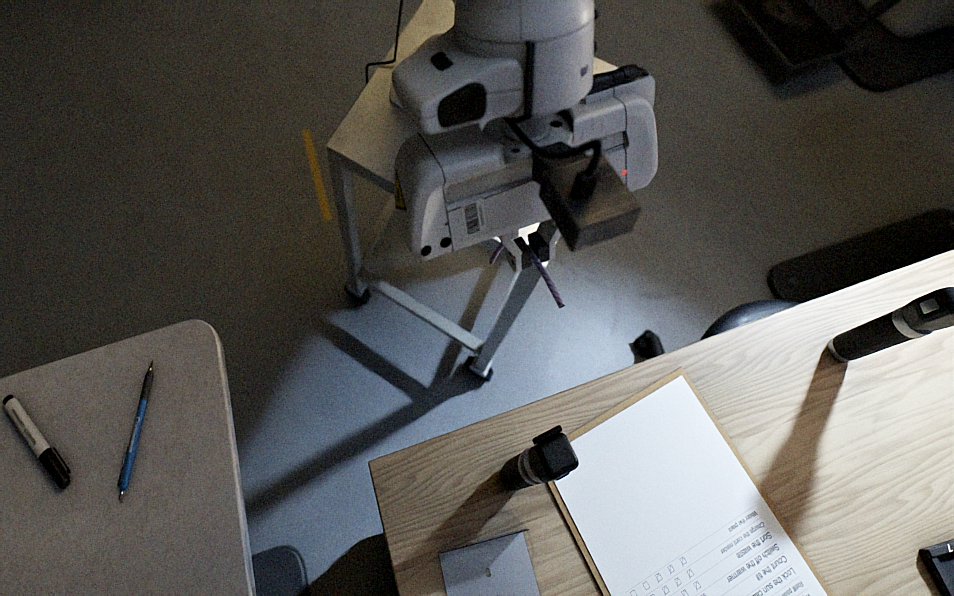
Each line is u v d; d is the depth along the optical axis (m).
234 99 1.911
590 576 0.629
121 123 1.884
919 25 1.817
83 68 2.016
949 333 0.739
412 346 1.473
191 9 2.138
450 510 0.668
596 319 1.483
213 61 2.001
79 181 1.778
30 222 1.712
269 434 1.383
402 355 1.462
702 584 0.617
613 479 0.671
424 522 0.663
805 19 1.790
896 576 0.615
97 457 0.680
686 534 0.640
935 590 0.607
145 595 0.609
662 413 0.704
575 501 0.662
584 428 0.702
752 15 1.812
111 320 1.546
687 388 0.717
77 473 0.672
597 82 0.402
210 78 1.963
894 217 1.583
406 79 0.375
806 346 0.740
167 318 1.542
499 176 0.400
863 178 1.648
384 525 0.664
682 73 1.874
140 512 0.649
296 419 1.397
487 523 0.659
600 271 1.548
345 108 1.869
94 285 1.600
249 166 1.775
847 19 1.923
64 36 2.102
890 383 0.713
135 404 0.709
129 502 0.654
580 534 0.646
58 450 0.686
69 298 1.584
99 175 1.785
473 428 0.711
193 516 0.644
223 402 0.705
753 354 0.738
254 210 1.696
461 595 0.625
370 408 1.402
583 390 0.727
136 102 1.926
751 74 1.858
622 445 0.689
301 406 1.412
